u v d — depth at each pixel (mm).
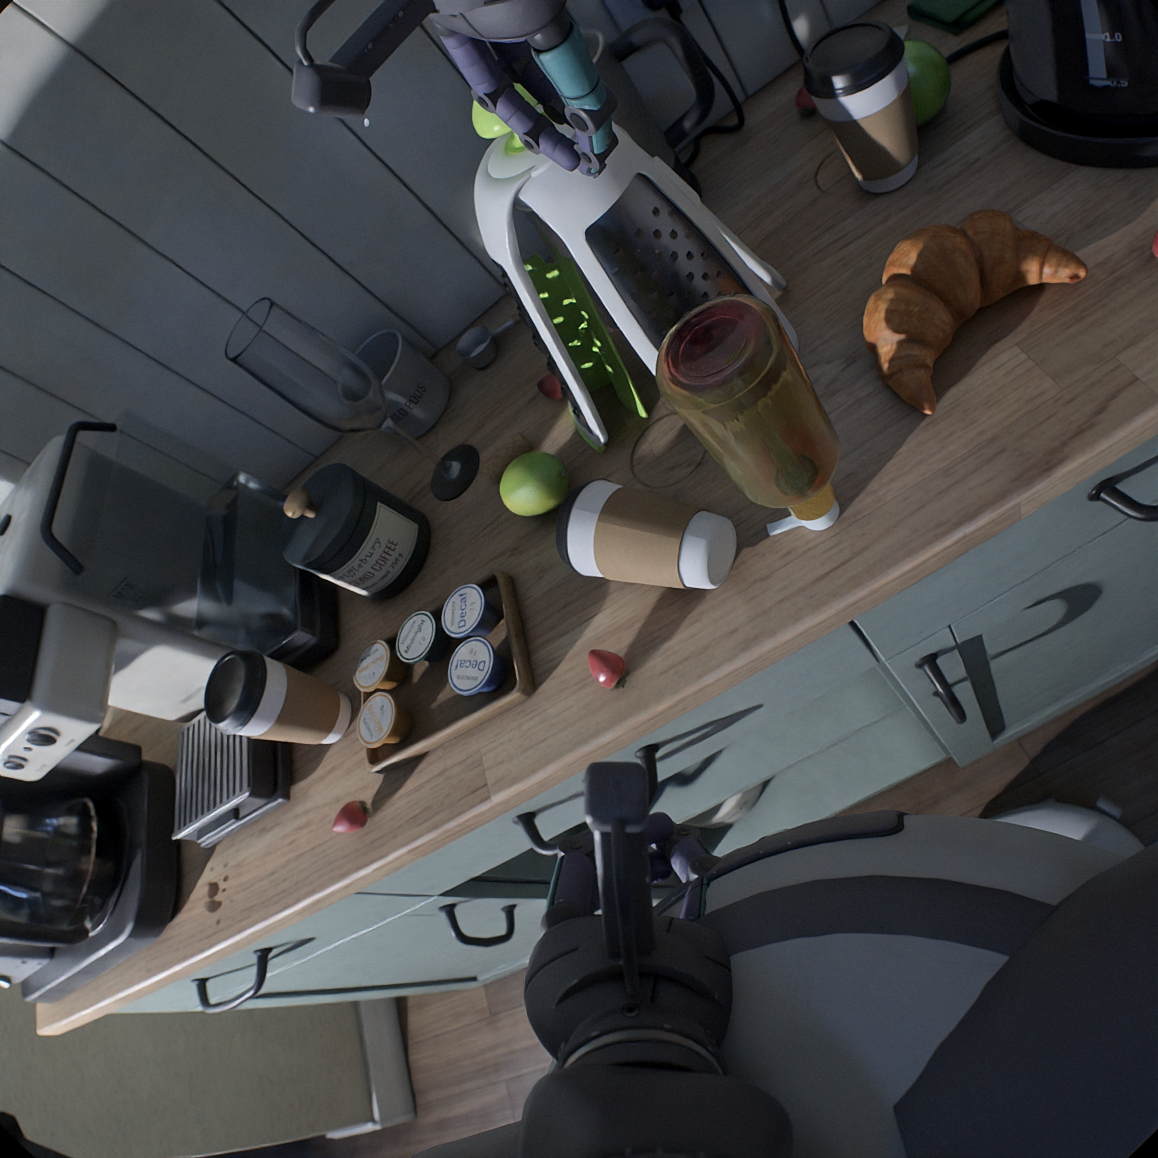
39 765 486
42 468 532
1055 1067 108
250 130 505
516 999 1352
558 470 503
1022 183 412
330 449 770
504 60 234
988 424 371
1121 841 730
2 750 459
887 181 459
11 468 659
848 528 395
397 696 546
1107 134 372
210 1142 1025
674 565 399
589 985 154
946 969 139
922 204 450
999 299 393
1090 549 501
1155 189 358
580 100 215
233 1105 1100
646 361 430
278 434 739
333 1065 1306
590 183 358
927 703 675
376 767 514
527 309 422
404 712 519
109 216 519
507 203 367
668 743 543
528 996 165
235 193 538
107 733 835
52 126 451
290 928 656
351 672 598
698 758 593
